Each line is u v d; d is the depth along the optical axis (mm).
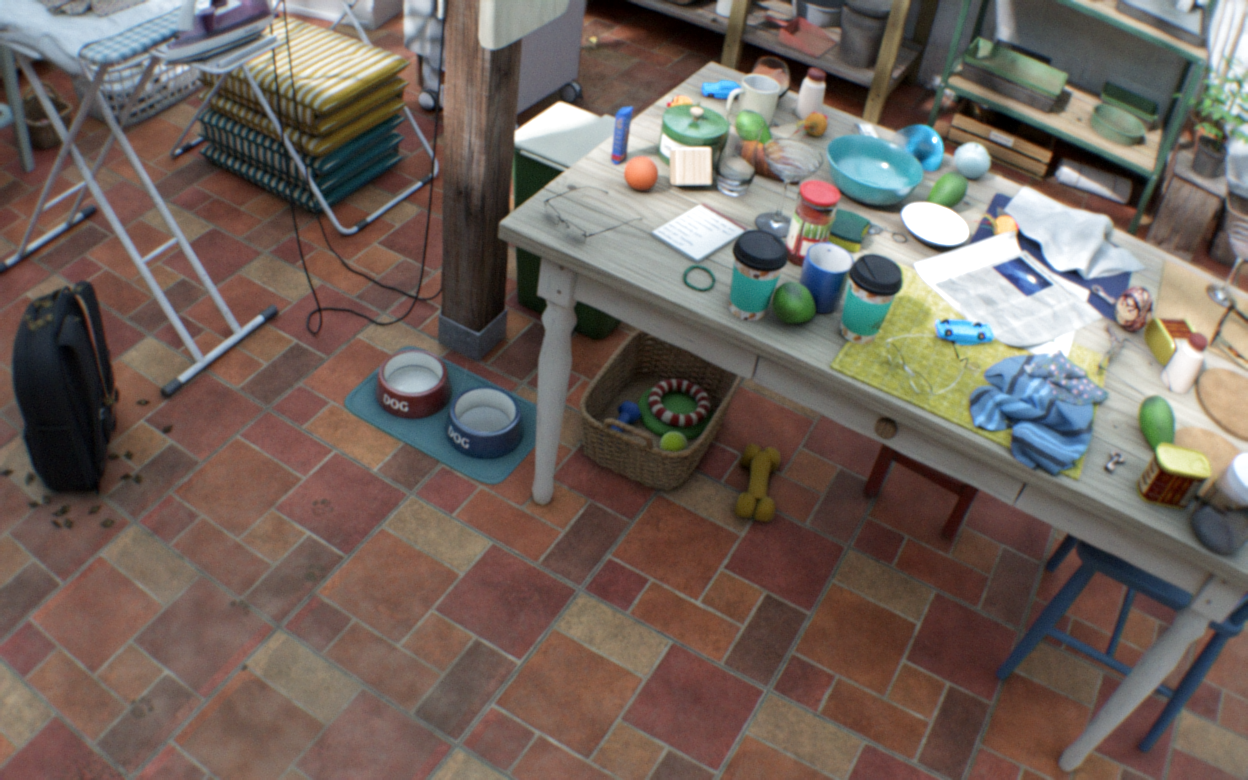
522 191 2600
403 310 2804
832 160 2067
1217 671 2187
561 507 2373
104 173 3139
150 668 1928
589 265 1790
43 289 2702
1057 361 1676
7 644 1900
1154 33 3115
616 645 2121
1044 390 1671
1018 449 1551
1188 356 1682
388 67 2989
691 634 2160
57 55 1914
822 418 2682
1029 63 3678
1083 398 1650
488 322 2657
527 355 2729
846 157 2096
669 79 3964
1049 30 3804
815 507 2458
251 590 2104
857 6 3630
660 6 4002
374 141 3123
